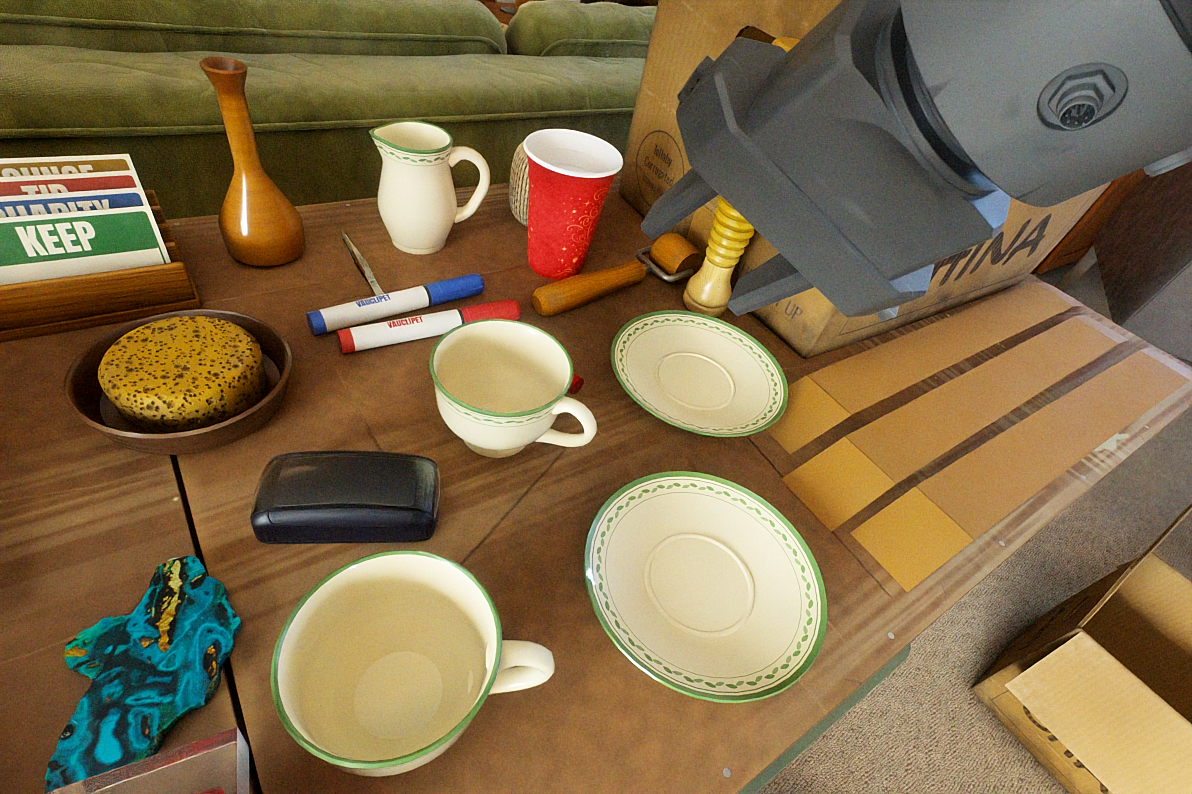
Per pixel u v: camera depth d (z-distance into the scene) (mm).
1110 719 919
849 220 211
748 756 291
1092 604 1022
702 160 215
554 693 294
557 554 348
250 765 258
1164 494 1671
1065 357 585
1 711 251
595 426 359
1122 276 1758
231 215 446
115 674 260
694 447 428
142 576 296
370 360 427
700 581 345
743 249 505
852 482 419
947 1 147
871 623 355
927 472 457
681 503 375
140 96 517
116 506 318
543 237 506
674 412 432
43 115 486
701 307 534
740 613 336
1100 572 1422
